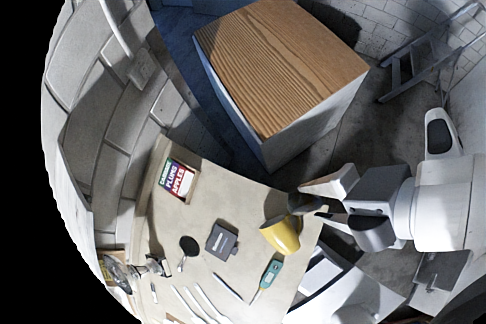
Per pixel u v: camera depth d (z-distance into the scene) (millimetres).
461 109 1663
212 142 1063
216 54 922
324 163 1559
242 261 478
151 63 401
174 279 377
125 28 278
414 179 162
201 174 581
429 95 1979
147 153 506
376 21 1661
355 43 1988
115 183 335
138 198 442
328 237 1314
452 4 1142
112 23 217
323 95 888
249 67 907
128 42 309
